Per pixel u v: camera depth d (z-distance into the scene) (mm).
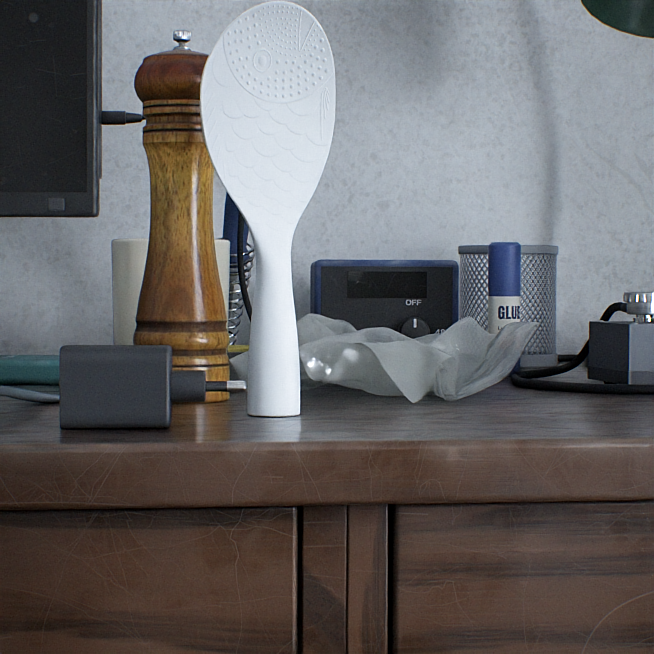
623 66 1414
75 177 1154
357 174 1384
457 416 804
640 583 722
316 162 822
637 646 723
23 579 683
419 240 1393
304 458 676
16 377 1028
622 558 720
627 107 1416
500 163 1401
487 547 711
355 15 1380
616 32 1413
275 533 698
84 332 1355
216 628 696
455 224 1397
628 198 1419
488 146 1400
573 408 857
